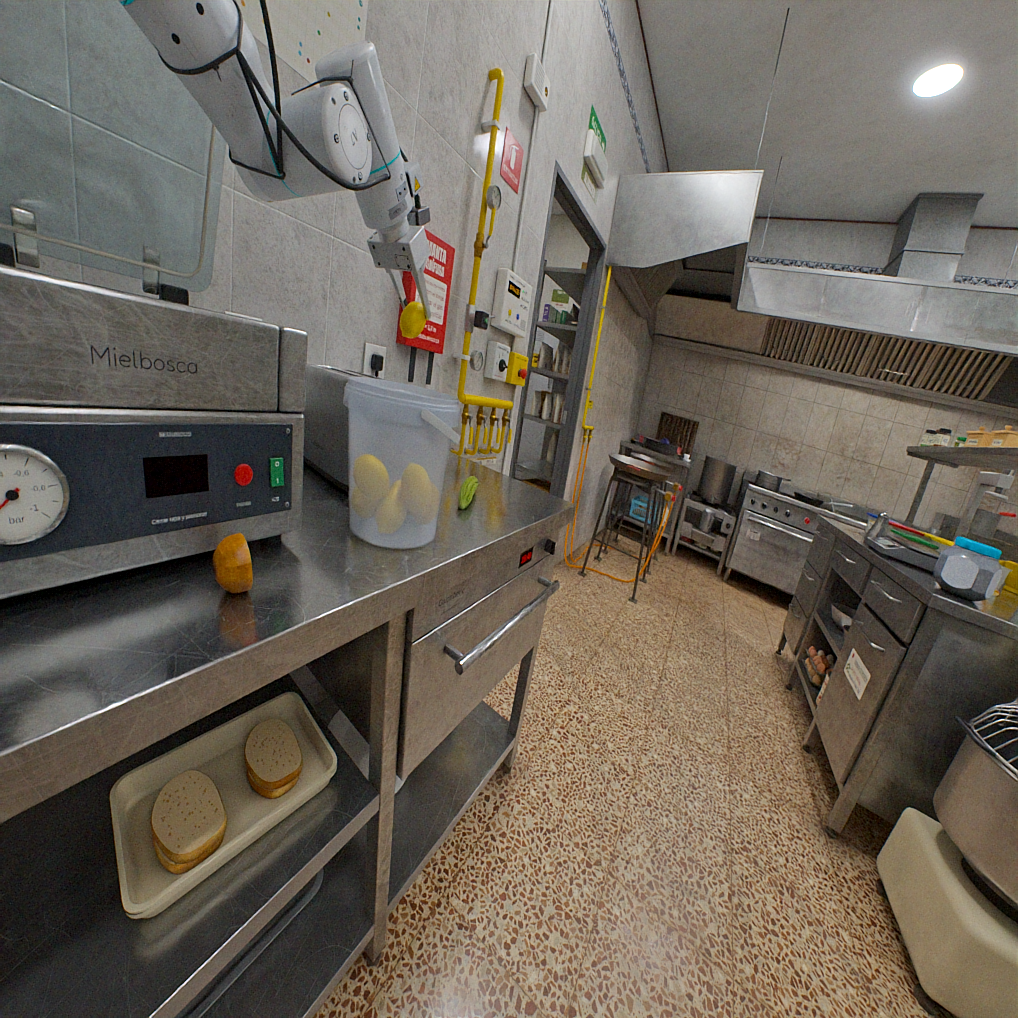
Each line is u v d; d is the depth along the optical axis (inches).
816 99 86.82
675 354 169.94
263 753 23.28
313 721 26.24
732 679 83.77
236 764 23.29
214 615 13.86
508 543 30.21
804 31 72.88
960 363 105.86
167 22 12.66
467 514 31.86
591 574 121.93
